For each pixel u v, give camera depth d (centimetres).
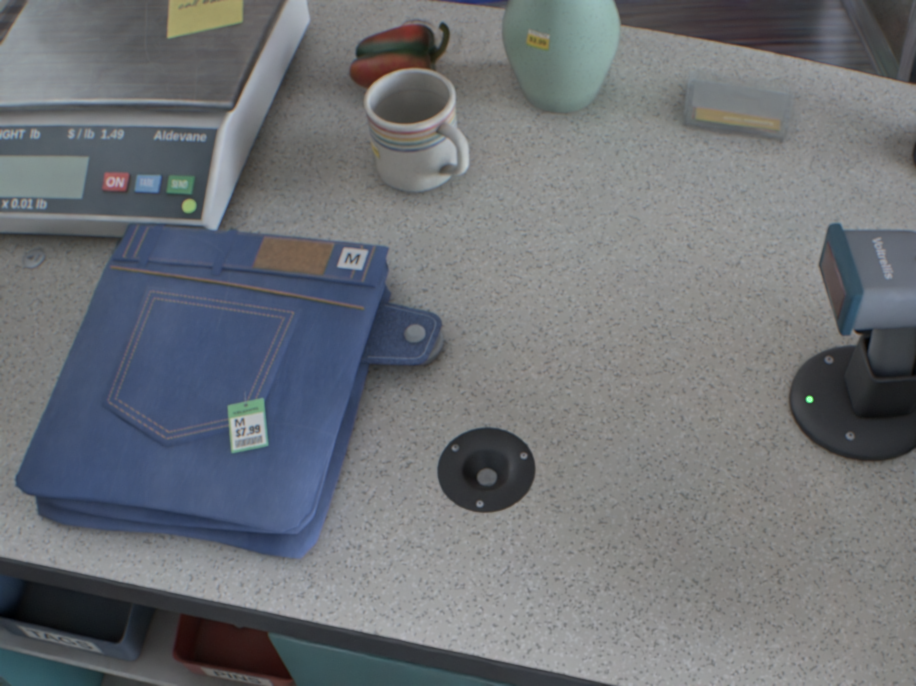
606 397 100.5
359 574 94.8
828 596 94.8
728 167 109.7
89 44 101.7
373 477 97.6
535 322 103.0
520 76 107.2
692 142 110.8
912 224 108.0
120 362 95.0
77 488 91.8
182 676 133.9
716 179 109.1
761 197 108.5
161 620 136.1
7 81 100.3
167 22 102.6
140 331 96.1
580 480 97.8
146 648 134.9
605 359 101.8
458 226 106.6
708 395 100.8
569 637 93.3
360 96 112.5
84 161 101.2
